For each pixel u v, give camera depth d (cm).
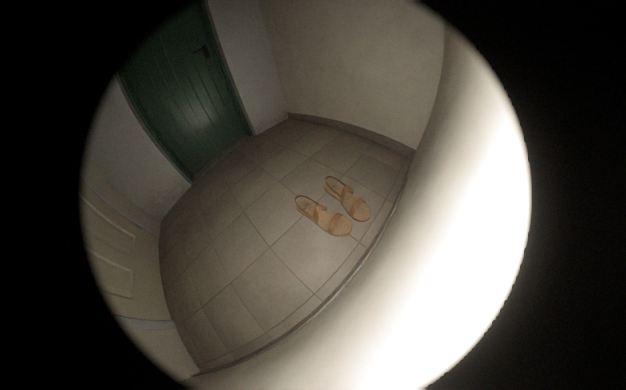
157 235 55.3
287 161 75.8
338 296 25.9
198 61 38.3
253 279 39.1
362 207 48.3
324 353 6.7
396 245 17.5
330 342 8.4
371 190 54.0
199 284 37.4
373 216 46.5
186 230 57.4
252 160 84.5
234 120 98.4
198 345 16.3
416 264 8.2
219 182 77.6
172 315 23.2
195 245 50.4
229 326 26.5
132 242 27.2
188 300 31.4
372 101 56.5
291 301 33.2
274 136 101.8
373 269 20.1
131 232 29.1
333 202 53.7
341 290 27.9
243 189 68.2
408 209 22.8
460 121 7.0
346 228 44.3
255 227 52.7
